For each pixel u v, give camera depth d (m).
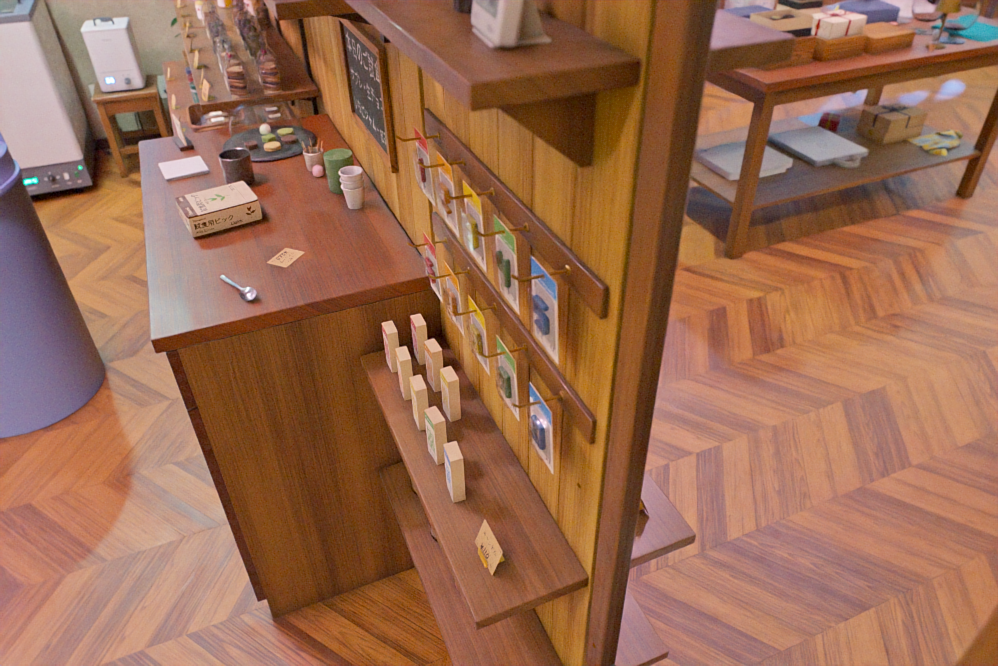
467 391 1.312
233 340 1.279
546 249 0.836
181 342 1.241
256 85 2.072
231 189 1.563
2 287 2.023
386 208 1.595
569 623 1.137
